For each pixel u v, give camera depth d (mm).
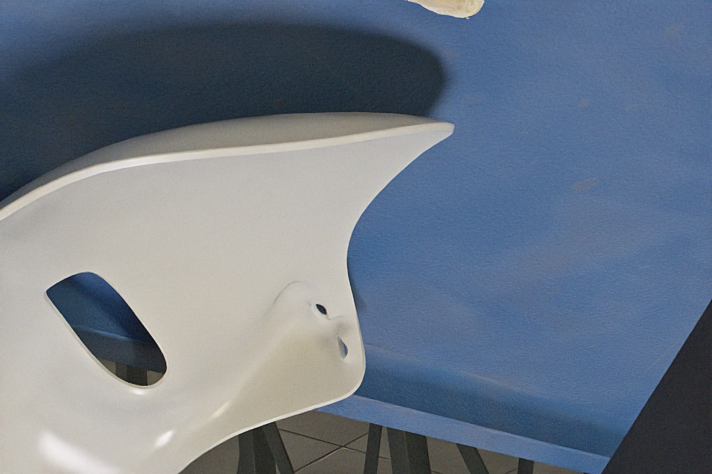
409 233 346
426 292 373
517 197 340
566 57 296
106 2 258
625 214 355
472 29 283
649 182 344
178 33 269
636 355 428
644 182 344
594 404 455
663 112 319
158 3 261
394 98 298
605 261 374
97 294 339
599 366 431
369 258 353
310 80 288
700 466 57
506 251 361
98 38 266
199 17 266
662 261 380
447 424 413
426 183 328
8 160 294
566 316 398
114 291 342
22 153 293
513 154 324
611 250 370
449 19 279
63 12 258
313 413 1942
